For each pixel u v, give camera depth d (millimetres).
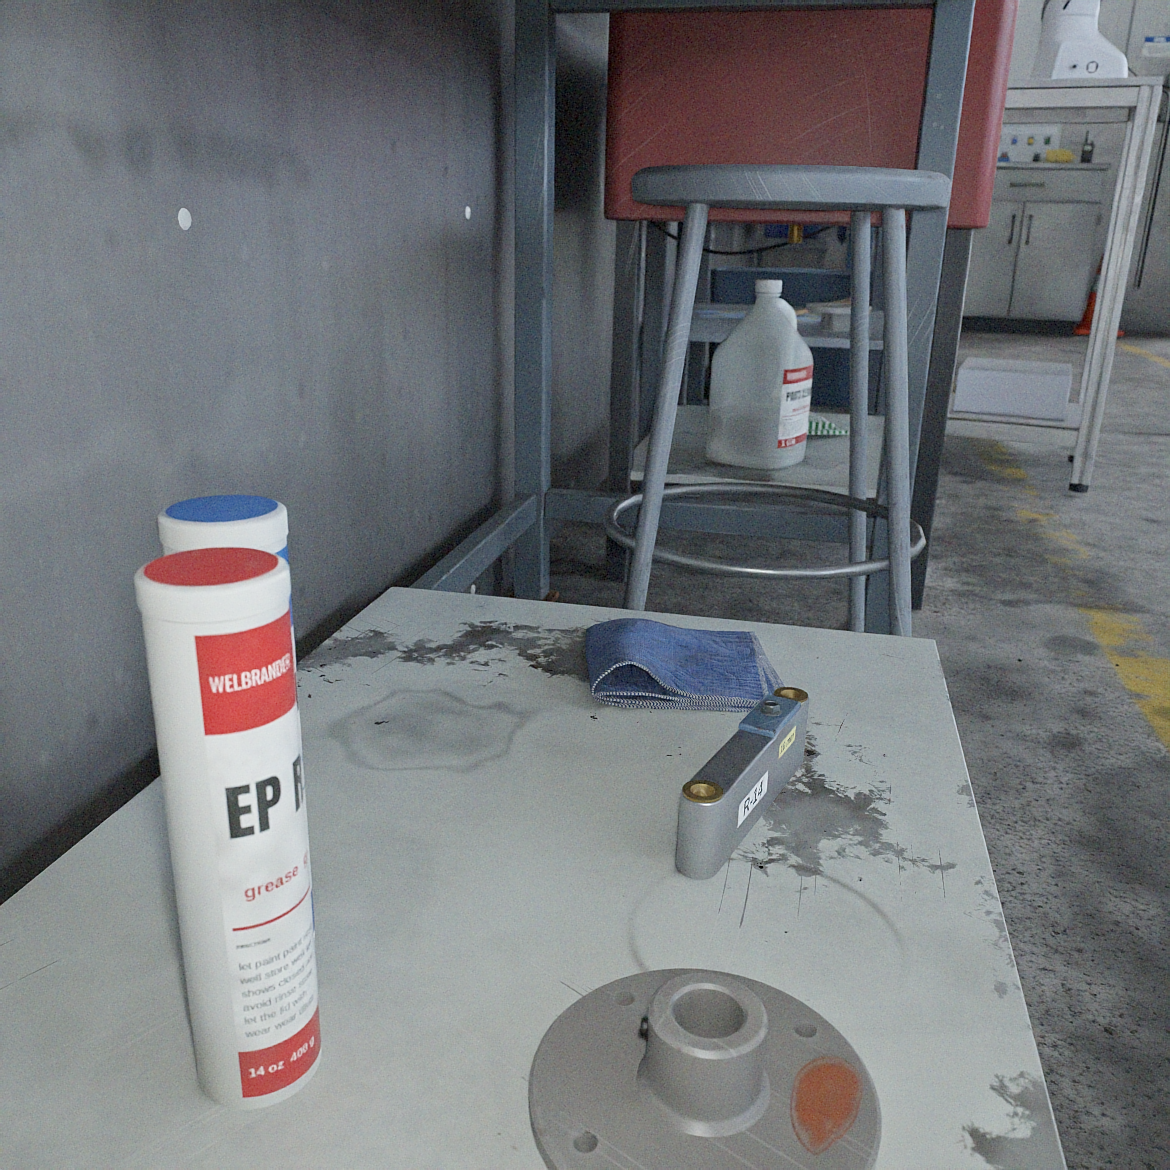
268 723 399
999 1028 505
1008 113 2535
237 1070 440
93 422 676
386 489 1157
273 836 413
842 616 1596
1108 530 2096
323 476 1004
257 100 830
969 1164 431
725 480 1639
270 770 405
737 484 1414
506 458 1602
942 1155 435
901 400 1068
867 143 1423
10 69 582
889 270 1043
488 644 944
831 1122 434
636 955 549
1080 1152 675
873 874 622
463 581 1237
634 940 560
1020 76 6088
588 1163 413
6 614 617
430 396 1262
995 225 5904
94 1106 448
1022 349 5292
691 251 1051
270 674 395
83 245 652
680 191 1026
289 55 871
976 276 6006
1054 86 2185
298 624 981
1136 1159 671
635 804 691
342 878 606
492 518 1401
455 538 1402
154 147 711
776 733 675
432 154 1198
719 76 1436
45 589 647
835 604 1646
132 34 678
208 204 778
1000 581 1774
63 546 659
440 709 817
